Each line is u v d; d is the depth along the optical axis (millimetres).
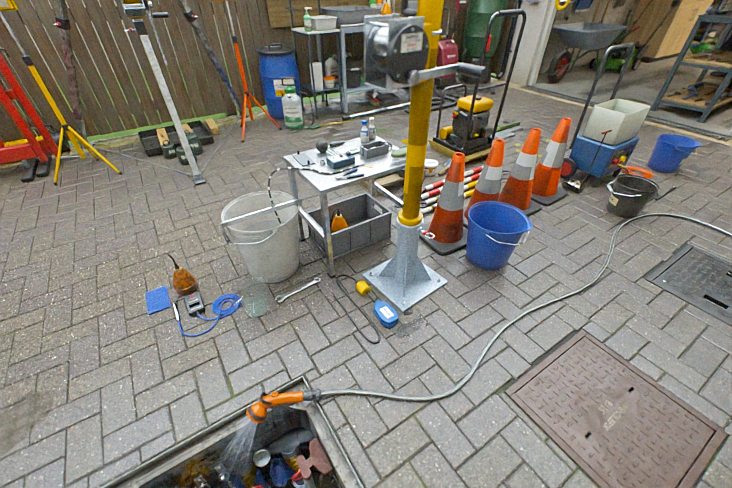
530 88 4382
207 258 1787
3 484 998
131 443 1084
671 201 2210
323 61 3550
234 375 1267
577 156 2356
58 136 2777
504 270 1705
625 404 1174
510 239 1548
